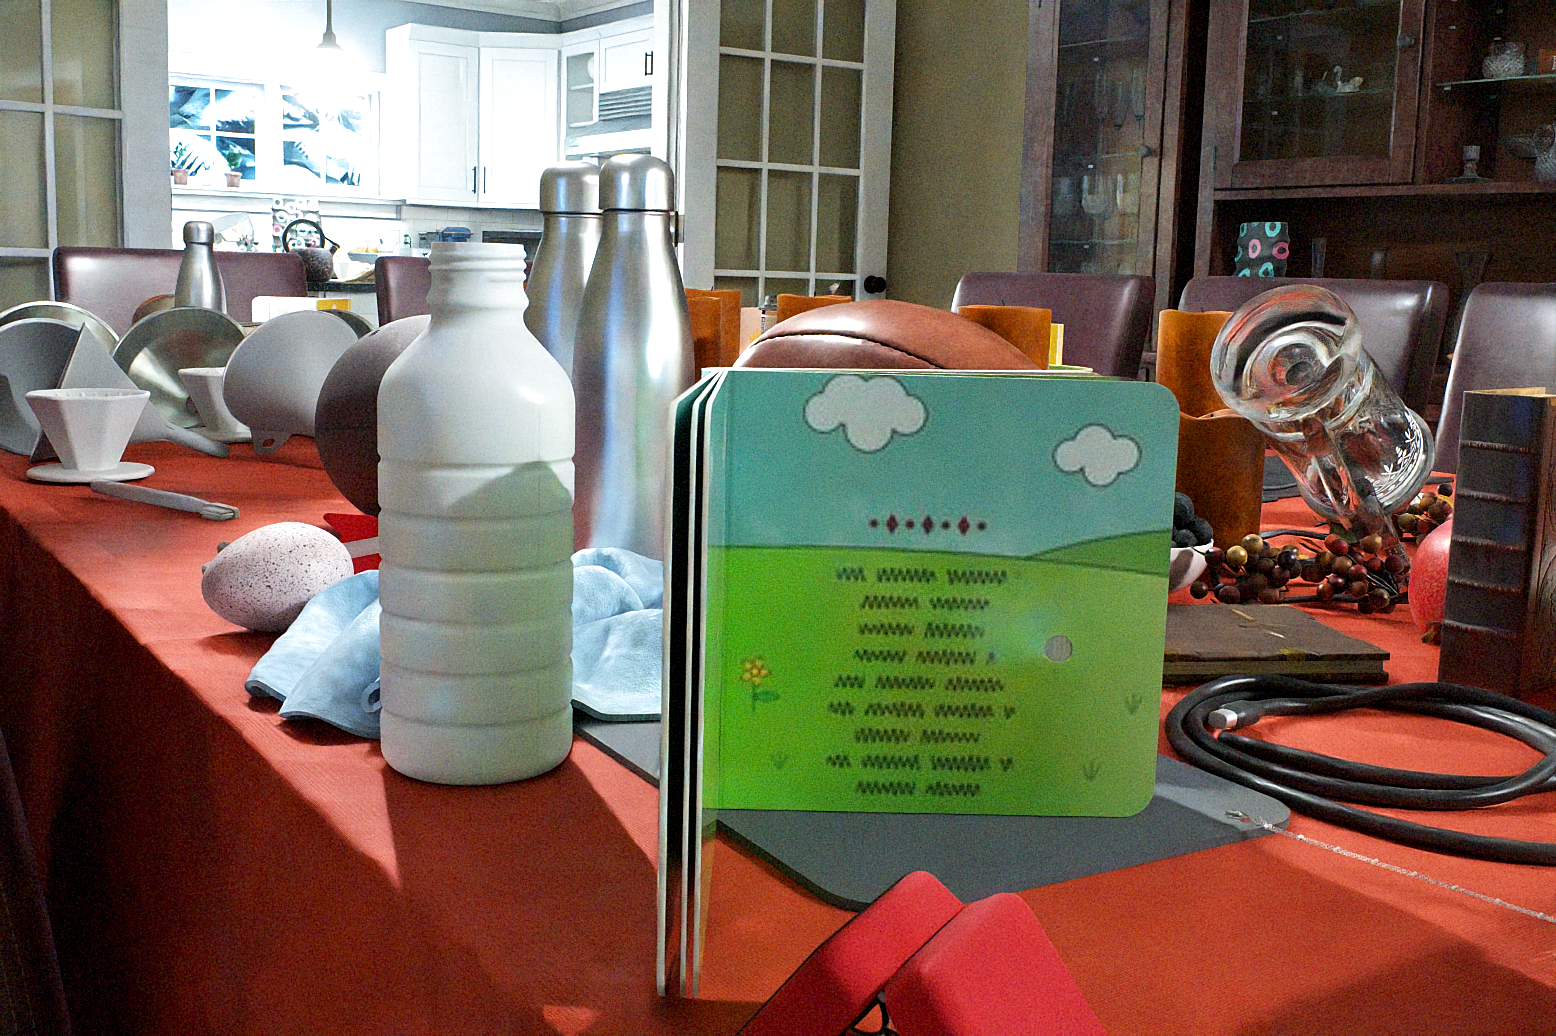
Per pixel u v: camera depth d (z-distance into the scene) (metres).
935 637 0.556
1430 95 3.418
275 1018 0.614
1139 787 0.566
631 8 9.344
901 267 5.381
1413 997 0.432
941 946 0.352
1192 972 0.447
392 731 0.594
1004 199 4.963
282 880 0.603
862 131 5.190
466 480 0.568
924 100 5.232
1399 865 0.537
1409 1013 0.422
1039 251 4.379
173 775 0.749
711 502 0.409
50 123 3.725
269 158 9.060
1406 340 1.942
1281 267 3.695
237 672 0.747
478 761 0.584
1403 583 1.033
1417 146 3.445
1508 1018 0.419
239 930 0.654
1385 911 0.495
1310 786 0.610
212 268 2.215
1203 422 1.025
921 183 5.271
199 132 8.876
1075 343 2.406
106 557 1.029
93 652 0.918
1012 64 4.895
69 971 0.944
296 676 0.710
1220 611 0.883
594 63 9.091
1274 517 1.383
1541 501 0.753
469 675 0.579
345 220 9.359
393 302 2.775
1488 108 3.570
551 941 0.454
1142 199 4.071
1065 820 0.563
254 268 2.649
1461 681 0.779
